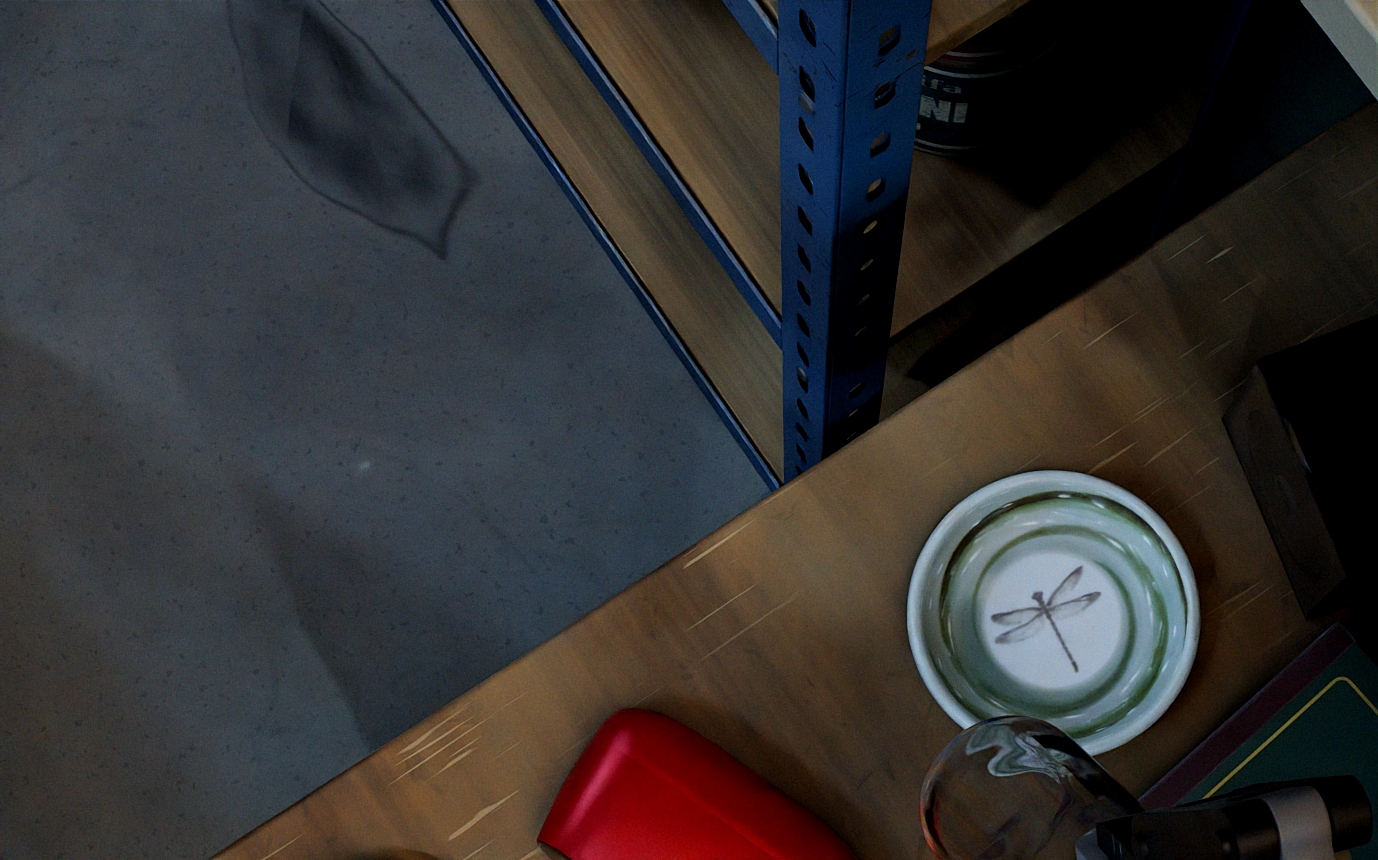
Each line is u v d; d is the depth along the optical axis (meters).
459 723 0.914
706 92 1.282
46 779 1.678
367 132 1.771
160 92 1.783
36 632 1.701
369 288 1.746
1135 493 0.924
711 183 1.271
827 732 0.909
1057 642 0.905
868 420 1.363
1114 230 1.592
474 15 1.681
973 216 1.263
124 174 1.771
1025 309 1.625
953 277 1.256
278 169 1.768
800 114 0.941
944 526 0.900
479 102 1.774
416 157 1.766
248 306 1.746
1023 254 1.261
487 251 1.749
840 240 1.030
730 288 1.634
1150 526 0.899
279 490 1.717
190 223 1.761
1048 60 1.186
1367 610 0.912
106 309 1.749
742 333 1.627
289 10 1.793
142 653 1.695
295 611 1.698
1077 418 0.931
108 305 1.750
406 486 1.715
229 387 1.734
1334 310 0.937
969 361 1.618
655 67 1.286
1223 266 0.942
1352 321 0.936
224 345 1.741
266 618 1.698
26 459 1.728
